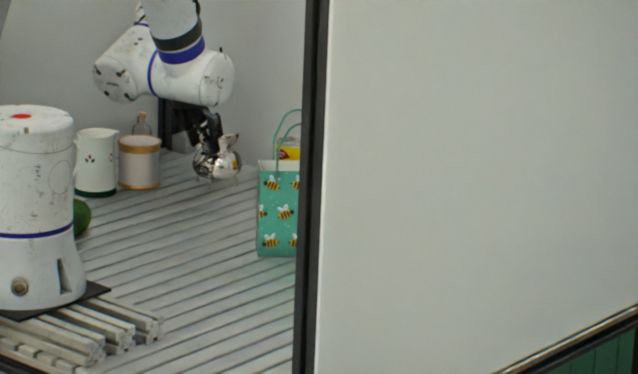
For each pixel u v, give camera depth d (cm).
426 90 255.3
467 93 263.3
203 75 331.3
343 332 252.1
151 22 327.3
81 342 280.5
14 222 288.2
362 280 253.0
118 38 381.8
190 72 332.6
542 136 281.7
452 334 273.7
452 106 261.0
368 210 250.6
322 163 241.7
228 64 336.2
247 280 320.6
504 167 275.1
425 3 250.7
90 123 380.7
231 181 376.0
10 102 362.4
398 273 259.4
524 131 277.3
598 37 288.4
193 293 313.5
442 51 256.3
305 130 242.3
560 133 285.6
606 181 300.1
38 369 287.8
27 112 293.9
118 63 337.7
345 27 238.2
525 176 280.3
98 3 375.2
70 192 293.4
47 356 284.8
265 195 329.2
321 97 239.5
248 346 293.2
